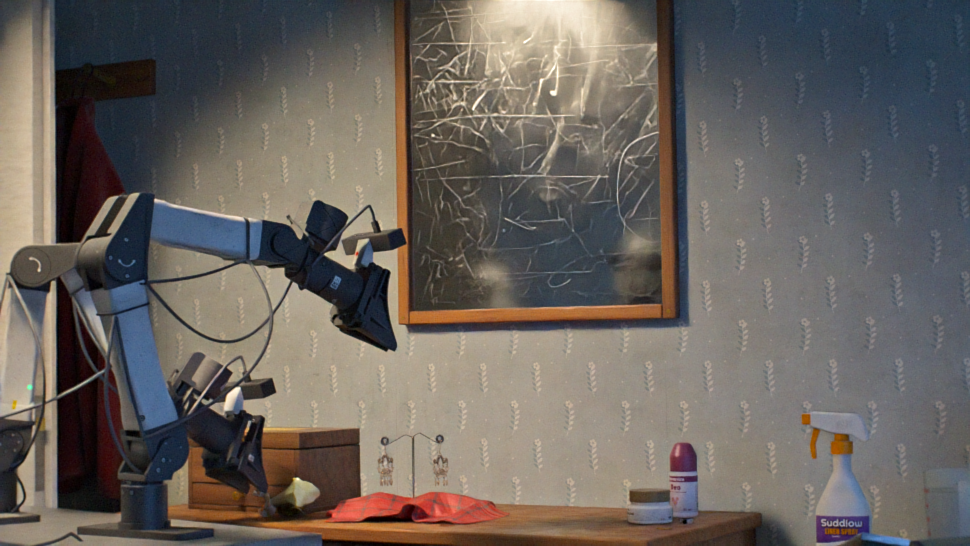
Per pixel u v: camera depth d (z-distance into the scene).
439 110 3.174
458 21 3.160
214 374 2.761
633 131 2.984
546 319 3.041
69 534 2.327
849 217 2.806
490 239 3.114
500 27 3.117
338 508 2.885
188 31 3.478
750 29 2.898
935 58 2.746
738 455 2.886
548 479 3.057
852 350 2.797
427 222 3.179
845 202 2.810
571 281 3.033
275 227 2.528
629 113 2.988
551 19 3.067
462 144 3.148
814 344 2.828
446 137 3.165
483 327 3.129
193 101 3.467
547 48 3.069
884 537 2.411
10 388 2.679
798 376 2.840
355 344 3.262
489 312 3.097
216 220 2.478
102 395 3.368
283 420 3.337
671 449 2.945
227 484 2.860
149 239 2.386
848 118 2.811
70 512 2.778
